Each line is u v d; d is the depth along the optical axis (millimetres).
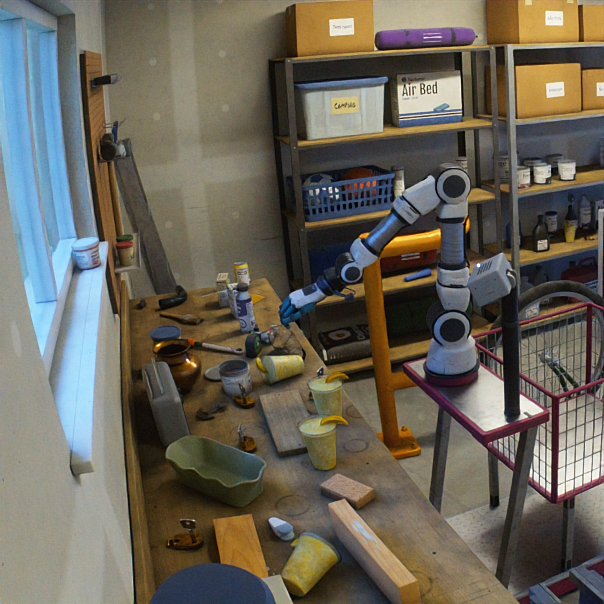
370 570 1118
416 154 4262
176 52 3463
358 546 1142
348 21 3509
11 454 525
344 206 3901
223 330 2332
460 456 3034
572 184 4292
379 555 1093
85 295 1406
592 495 2457
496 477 2403
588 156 4901
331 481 1419
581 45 4170
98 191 1900
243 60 3659
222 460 1457
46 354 1014
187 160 3586
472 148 4443
